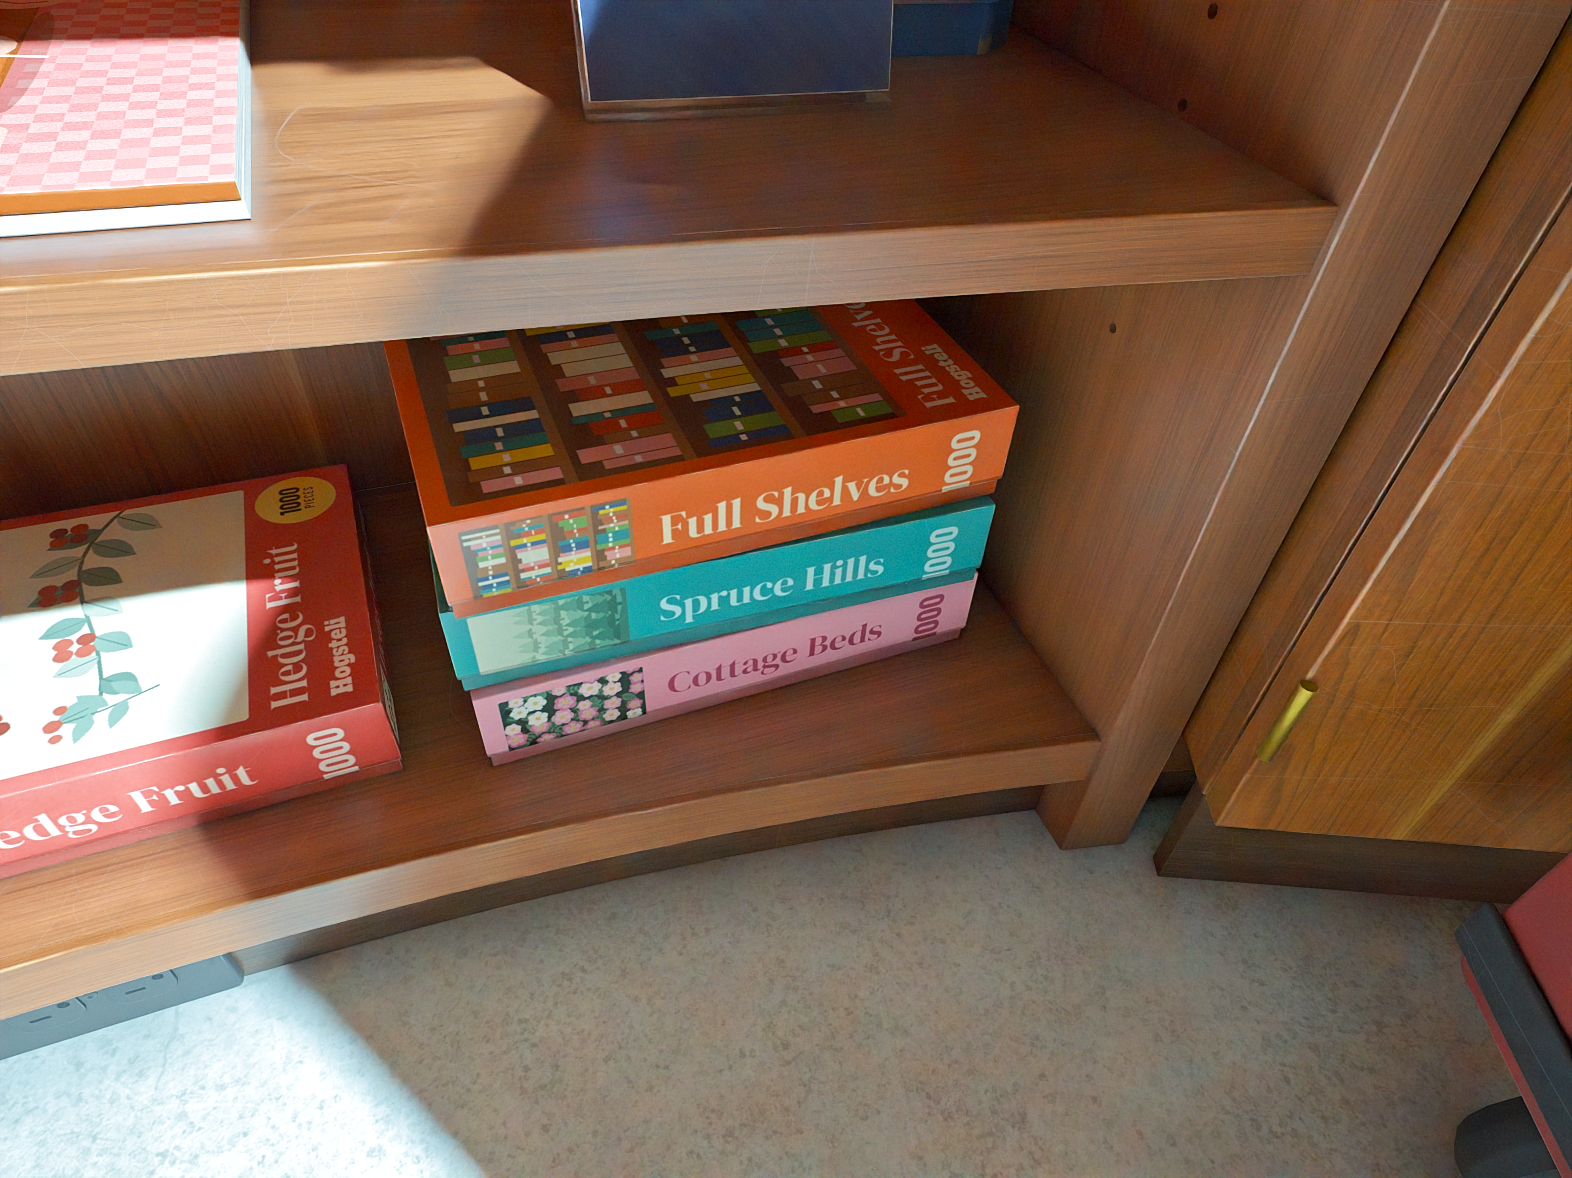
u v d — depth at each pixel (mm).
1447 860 575
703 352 503
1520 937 400
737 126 370
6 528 545
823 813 539
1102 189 342
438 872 484
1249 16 357
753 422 460
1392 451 375
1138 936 575
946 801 607
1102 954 566
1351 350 376
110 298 266
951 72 427
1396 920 591
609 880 581
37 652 483
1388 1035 542
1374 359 381
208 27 379
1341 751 457
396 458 662
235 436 614
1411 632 402
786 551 484
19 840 445
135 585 519
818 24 368
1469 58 306
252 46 403
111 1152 475
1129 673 506
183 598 513
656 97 366
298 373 601
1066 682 564
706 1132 490
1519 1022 393
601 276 299
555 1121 491
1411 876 588
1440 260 357
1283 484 420
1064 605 549
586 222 305
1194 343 414
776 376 490
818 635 539
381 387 625
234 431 612
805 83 377
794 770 519
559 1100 497
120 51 354
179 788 459
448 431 443
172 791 459
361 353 606
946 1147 490
